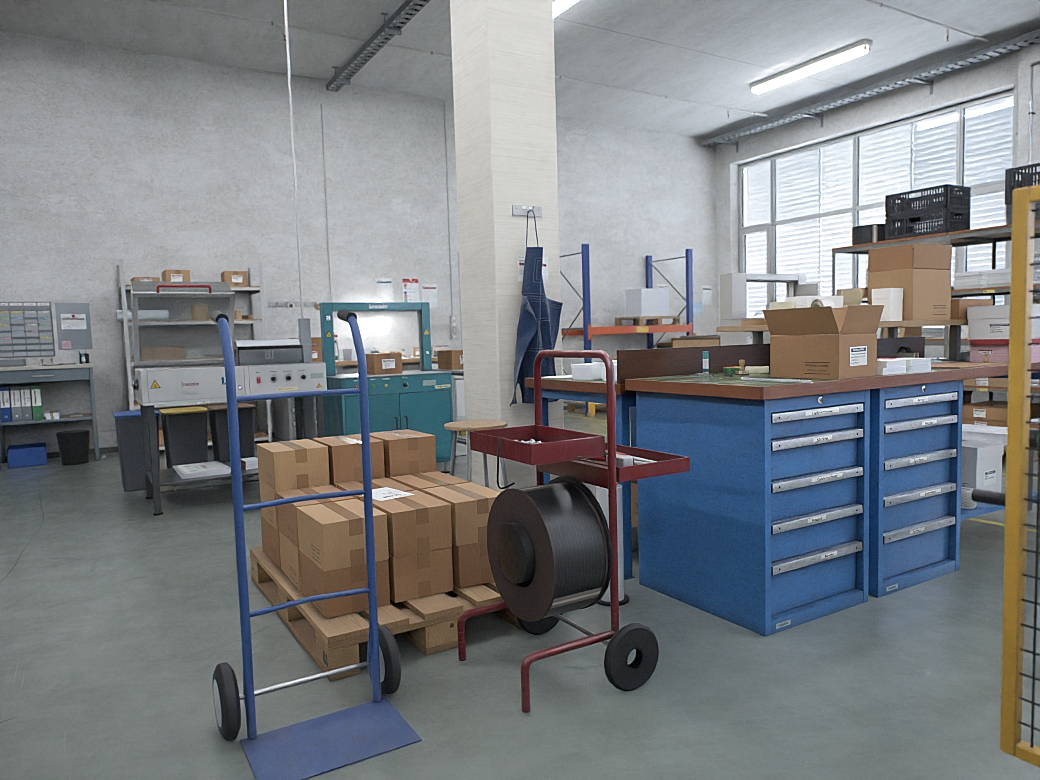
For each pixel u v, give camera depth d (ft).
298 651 8.350
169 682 7.676
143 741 6.541
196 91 25.494
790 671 7.503
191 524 14.446
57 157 23.518
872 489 9.407
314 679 6.931
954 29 24.300
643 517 10.059
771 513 8.446
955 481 10.287
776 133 34.945
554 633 8.638
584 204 34.175
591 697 7.090
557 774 5.864
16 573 11.602
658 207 36.485
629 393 10.138
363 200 28.751
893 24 24.183
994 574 10.201
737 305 13.327
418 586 8.595
